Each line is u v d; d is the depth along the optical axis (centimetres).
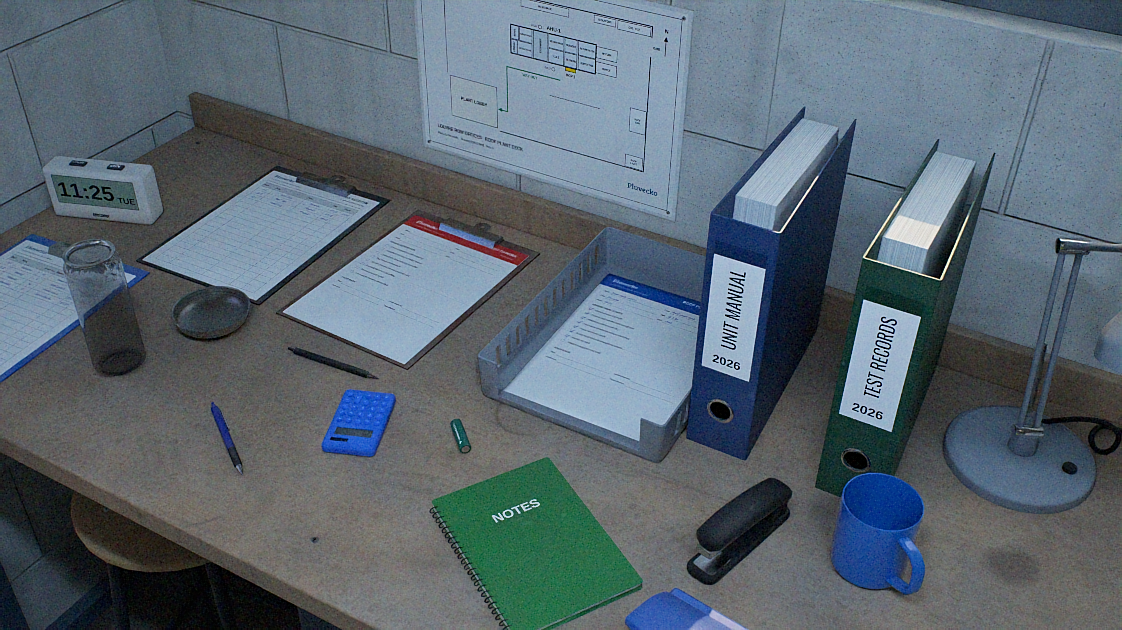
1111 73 119.5
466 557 118.5
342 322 152.1
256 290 157.7
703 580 117.2
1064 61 121.2
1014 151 129.1
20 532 199.4
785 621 114.0
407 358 146.1
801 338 143.1
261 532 122.5
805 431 136.6
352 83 175.9
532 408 137.5
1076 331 137.0
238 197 177.7
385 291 157.9
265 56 182.5
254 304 155.8
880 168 138.6
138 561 157.7
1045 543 122.8
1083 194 127.8
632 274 162.1
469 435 135.2
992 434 133.5
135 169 168.2
